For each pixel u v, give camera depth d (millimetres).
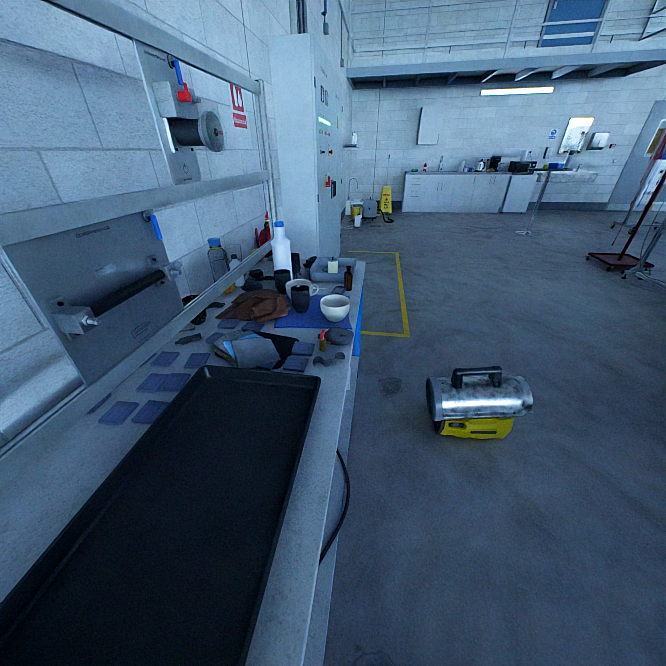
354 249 4735
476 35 6007
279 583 418
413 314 2835
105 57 850
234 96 1576
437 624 982
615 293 3173
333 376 800
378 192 7886
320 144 2359
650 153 8143
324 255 2949
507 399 1426
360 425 1698
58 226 498
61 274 515
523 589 1057
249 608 392
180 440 624
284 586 415
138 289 636
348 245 4941
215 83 1400
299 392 743
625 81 6003
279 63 1993
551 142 6721
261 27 1842
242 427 651
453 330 2574
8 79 637
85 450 611
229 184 1050
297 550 452
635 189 6921
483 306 2957
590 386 1947
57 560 433
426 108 6515
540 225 6004
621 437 1602
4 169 642
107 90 864
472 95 6514
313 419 672
